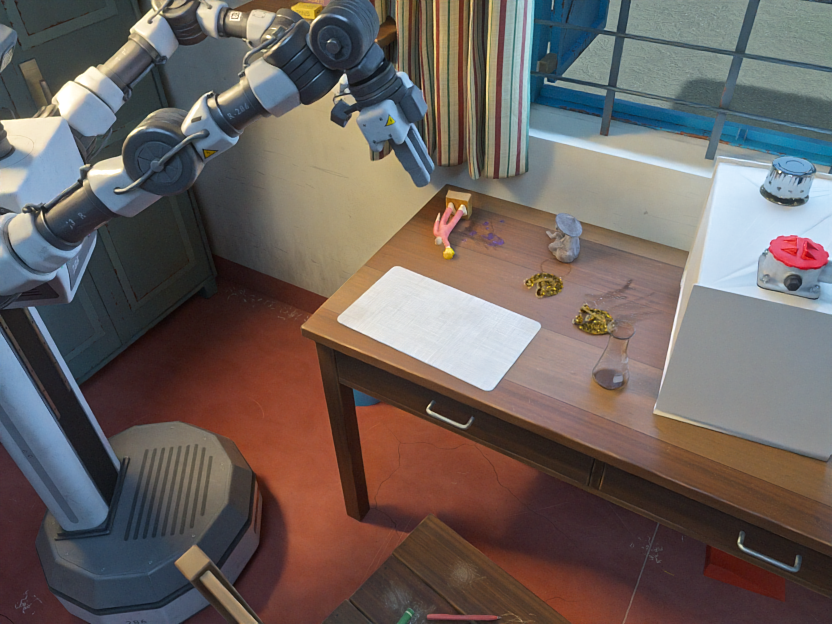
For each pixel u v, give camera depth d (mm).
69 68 1871
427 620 1284
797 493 1118
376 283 1542
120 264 2233
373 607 1304
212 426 2212
